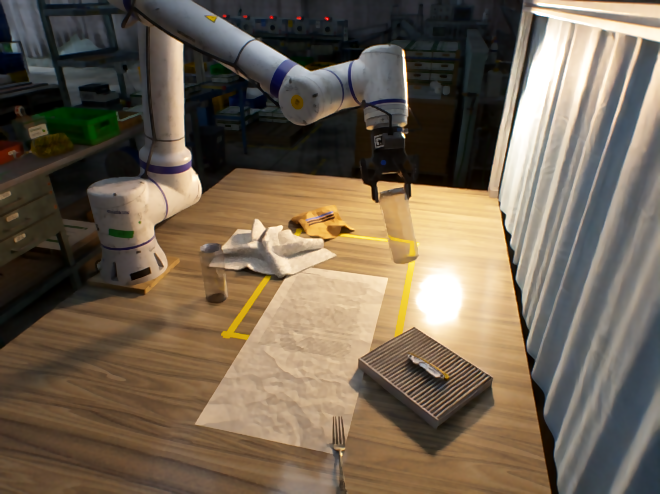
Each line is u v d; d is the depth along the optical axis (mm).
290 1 9691
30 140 2801
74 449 929
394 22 8130
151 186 1421
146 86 1320
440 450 937
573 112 1092
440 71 5442
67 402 1035
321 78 984
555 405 959
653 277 611
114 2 1089
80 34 11100
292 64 1002
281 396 1056
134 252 1397
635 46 800
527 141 1646
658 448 538
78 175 4918
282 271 1496
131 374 1112
